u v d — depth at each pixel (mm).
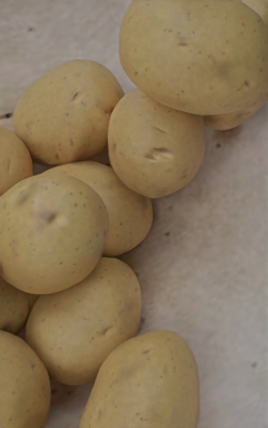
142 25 331
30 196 344
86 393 432
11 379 348
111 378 357
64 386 436
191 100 340
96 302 393
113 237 426
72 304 392
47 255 343
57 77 427
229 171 460
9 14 486
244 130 457
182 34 324
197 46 325
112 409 346
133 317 409
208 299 442
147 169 382
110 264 417
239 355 414
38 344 389
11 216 347
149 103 375
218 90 337
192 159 390
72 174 429
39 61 493
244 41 331
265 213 441
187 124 377
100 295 396
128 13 341
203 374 418
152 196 409
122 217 424
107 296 397
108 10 482
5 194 361
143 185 396
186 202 470
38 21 488
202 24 326
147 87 345
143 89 351
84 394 432
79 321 385
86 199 345
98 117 424
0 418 345
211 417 400
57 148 434
